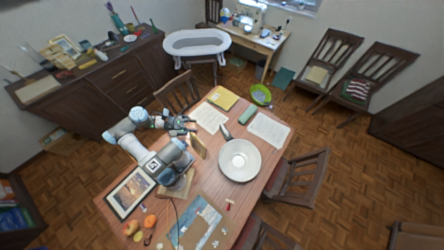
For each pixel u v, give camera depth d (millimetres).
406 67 1478
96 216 1416
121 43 1585
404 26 1300
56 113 1304
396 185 1573
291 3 1766
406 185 1574
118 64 1503
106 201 819
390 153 1767
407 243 1115
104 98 1570
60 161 1704
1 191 1367
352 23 1489
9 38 1141
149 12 1857
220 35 1598
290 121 2010
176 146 547
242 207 817
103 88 1508
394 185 1573
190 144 987
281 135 1060
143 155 518
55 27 1299
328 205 1471
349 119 1747
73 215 1420
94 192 1529
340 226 1379
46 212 1432
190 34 1610
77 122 1480
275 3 1805
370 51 1505
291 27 1855
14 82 1257
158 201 832
